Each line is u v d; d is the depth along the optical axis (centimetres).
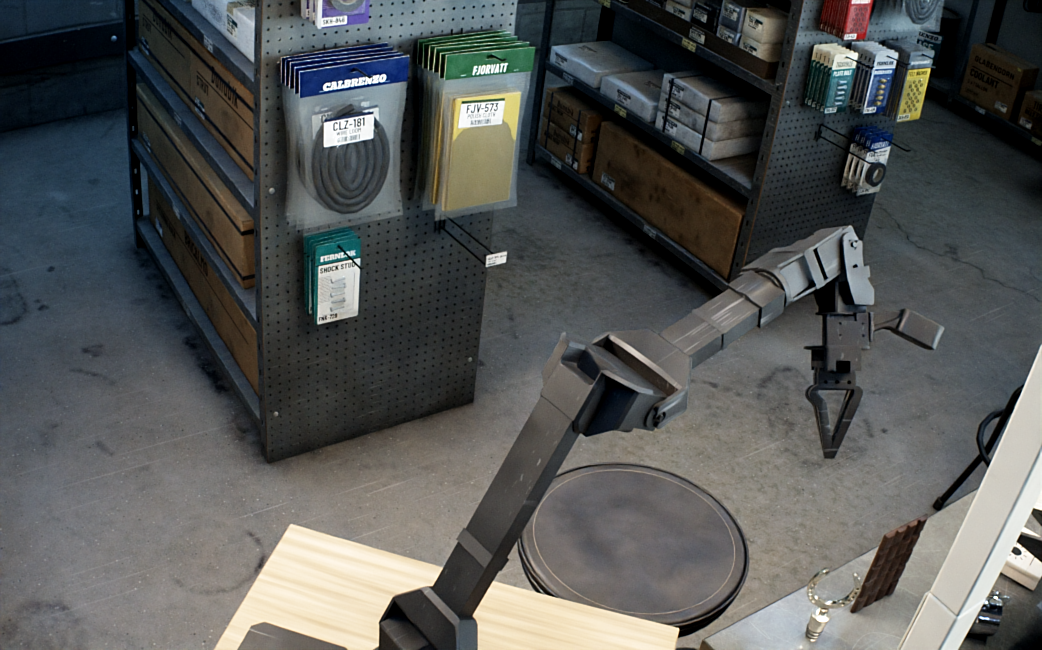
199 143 260.8
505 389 308.5
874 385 332.2
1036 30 535.1
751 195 332.1
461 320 282.6
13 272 327.5
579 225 394.8
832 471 294.6
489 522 93.3
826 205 351.6
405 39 227.7
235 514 254.2
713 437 301.4
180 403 285.4
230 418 283.1
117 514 248.0
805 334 352.0
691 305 358.2
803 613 114.0
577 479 167.6
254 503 258.2
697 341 98.1
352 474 271.5
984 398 333.7
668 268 376.7
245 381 280.8
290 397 263.3
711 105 338.9
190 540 244.9
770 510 278.5
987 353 357.0
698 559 155.8
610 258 377.5
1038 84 544.1
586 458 287.7
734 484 285.7
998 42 558.9
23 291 319.4
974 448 310.7
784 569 260.8
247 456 271.8
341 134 215.4
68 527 241.7
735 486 285.0
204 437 275.5
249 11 229.1
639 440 296.6
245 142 243.0
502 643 115.5
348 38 219.7
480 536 93.6
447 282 272.7
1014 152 528.6
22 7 388.4
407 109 238.0
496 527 92.7
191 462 267.0
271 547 247.0
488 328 332.8
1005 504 68.7
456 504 267.3
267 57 211.4
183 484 260.0
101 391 284.9
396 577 121.7
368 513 260.7
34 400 277.6
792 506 280.7
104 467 260.6
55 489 251.4
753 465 293.1
